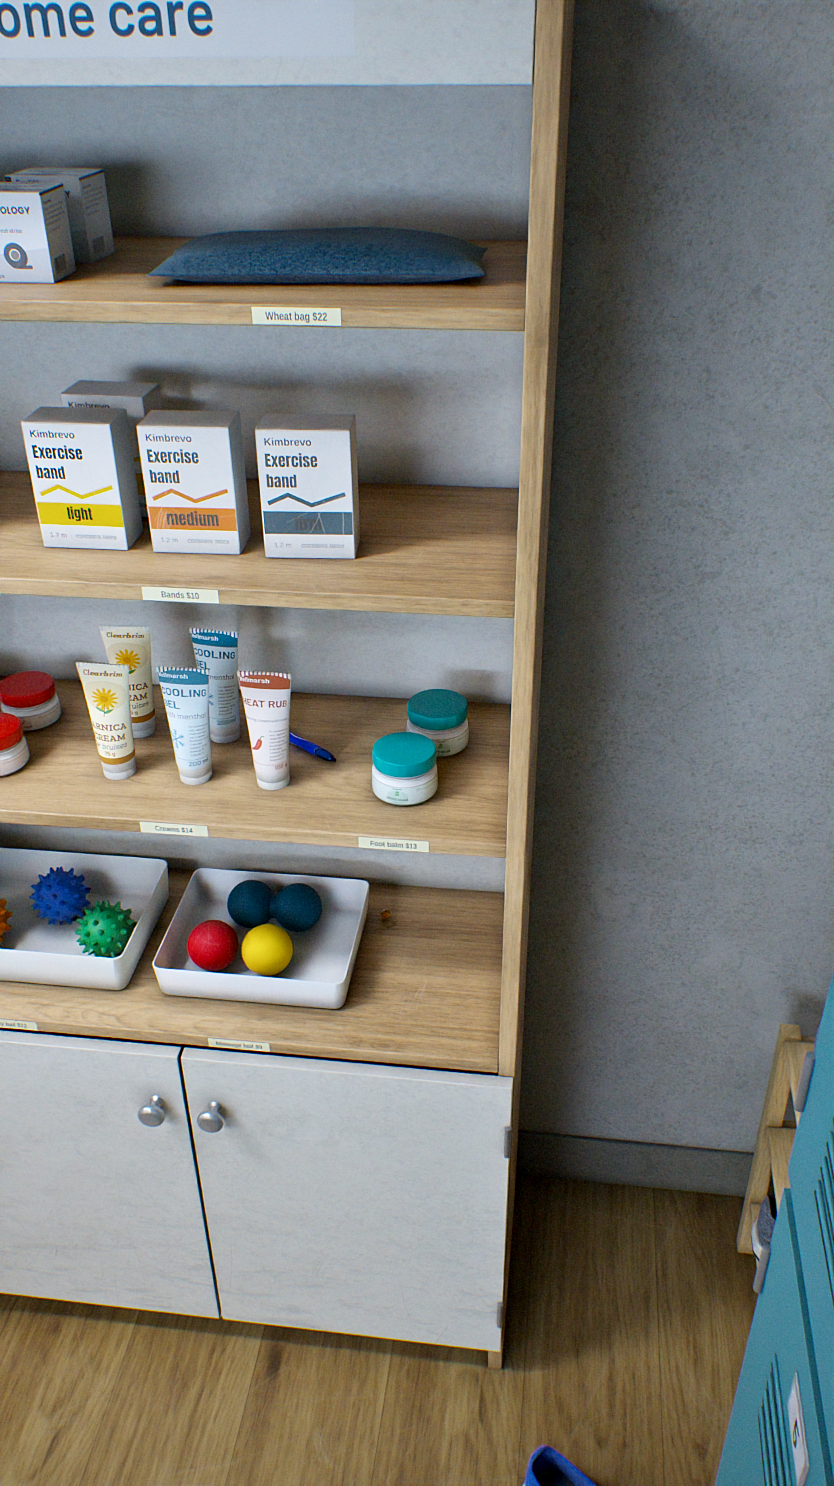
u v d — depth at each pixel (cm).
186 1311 175.7
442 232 124.7
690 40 116.2
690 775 159.8
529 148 119.5
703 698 153.5
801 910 169.0
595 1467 164.9
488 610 114.4
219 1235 165.0
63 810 135.0
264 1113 150.6
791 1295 82.1
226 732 145.5
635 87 118.9
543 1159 201.8
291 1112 149.8
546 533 133.0
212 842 171.5
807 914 169.3
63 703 154.7
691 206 123.8
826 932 170.5
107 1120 155.2
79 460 119.9
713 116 119.3
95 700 135.6
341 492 118.3
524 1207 199.4
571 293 129.8
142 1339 181.1
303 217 125.7
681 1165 198.2
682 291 128.3
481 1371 176.3
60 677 160.0
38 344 136.5
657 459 138.1
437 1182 153.2
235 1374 176.4
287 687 132.2
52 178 113.5
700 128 120.0
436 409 134.5
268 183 124.4
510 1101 143.7
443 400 133.9
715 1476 163.7
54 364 137.5
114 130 123.6
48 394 139.5
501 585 116.5
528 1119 198.7
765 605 145.8
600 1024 185.4
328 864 170.9
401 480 139.4
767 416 134.0
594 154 122.5
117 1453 167.2
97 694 135.2
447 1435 168.7
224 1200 160.8
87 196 114.8
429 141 120.4
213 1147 155.3
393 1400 172.9
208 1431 169.6
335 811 134.2
